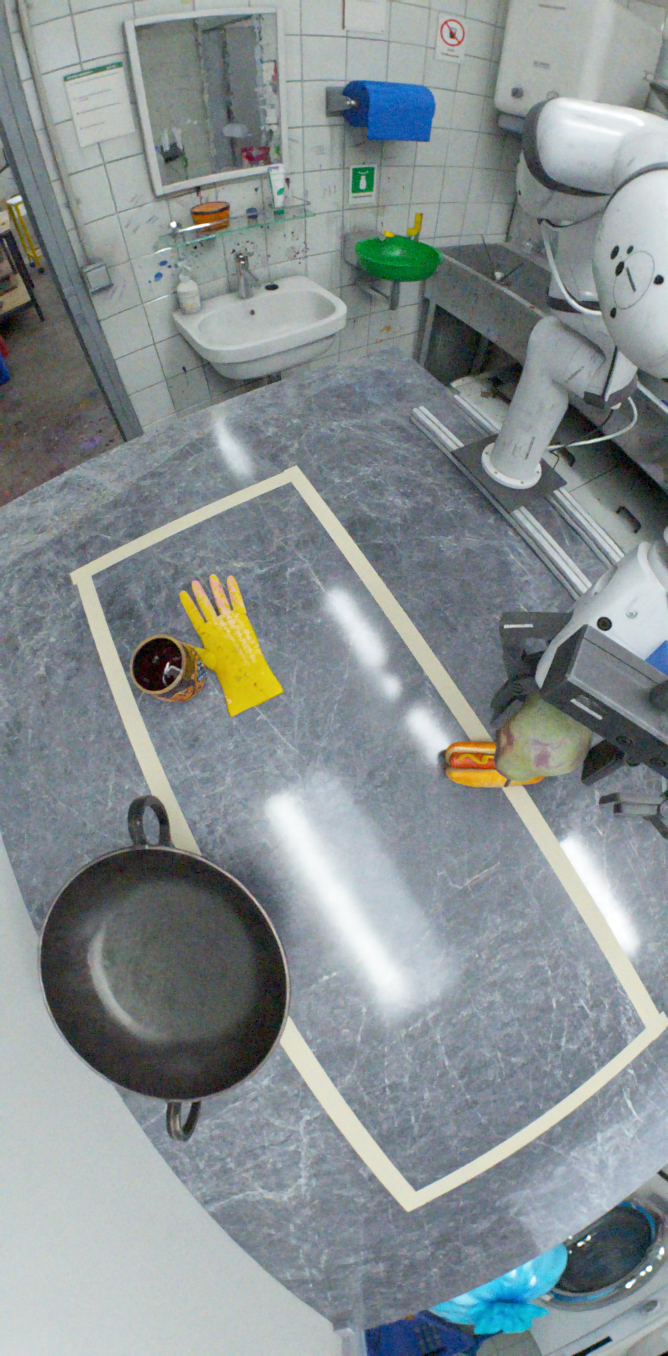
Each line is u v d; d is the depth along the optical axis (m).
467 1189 0.357
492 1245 0.296
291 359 1.196
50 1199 0.197
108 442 2.086
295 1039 0.467
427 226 1.300
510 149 1.066
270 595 0.725
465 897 0.544
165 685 0.652
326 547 0.764
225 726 0.638
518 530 0.781
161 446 0.871
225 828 0.580
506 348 1.378
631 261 0.138
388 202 1.156
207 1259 0.250
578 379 0.537
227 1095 0.429
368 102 0.700
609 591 0.199
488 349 1.926
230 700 0.649
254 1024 0.401
